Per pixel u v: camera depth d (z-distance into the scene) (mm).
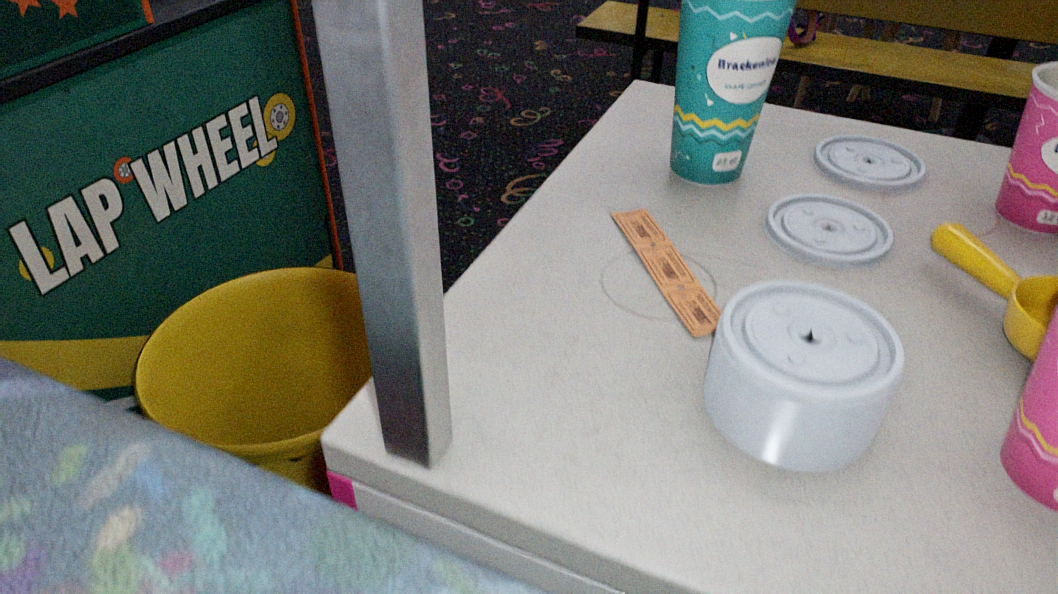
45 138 744
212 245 999
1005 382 436
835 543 349
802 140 685
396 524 414
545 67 3084
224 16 911
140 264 897
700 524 356
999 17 1707
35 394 350
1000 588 332
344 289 973
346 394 1098
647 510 361
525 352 450
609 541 347
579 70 3064
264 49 988
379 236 290
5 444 324
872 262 527
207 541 288
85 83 767
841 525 356
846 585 332
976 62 1961
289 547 286
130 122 829
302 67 1066
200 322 927
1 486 307
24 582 273
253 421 1066
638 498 367
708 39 536
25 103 716
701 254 536
